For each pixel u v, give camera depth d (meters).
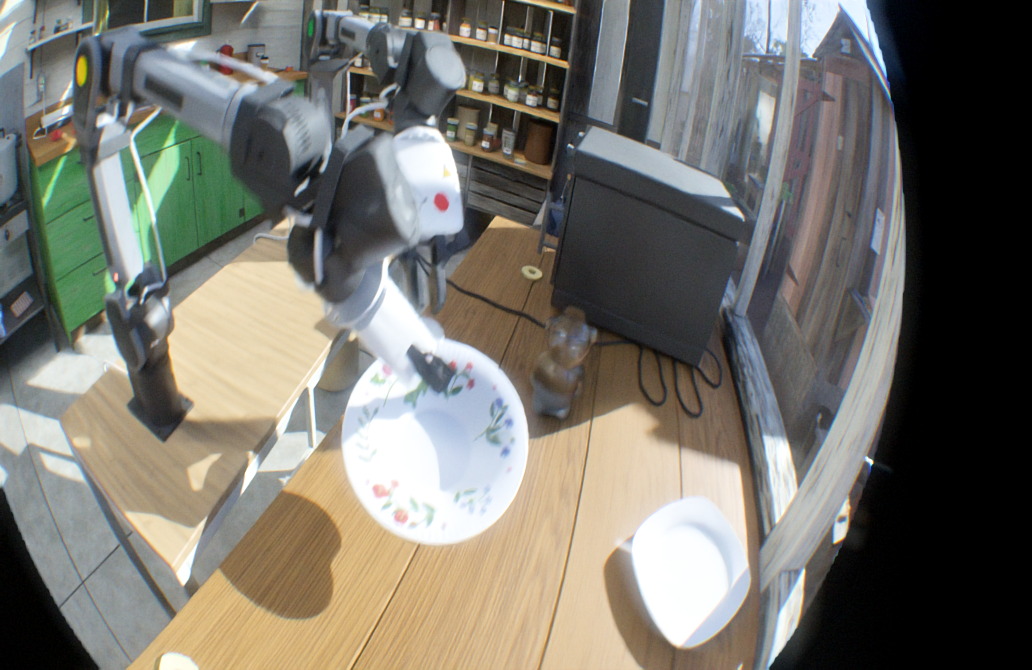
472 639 0.353
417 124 0.529
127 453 0.417
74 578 0.655
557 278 0.871
